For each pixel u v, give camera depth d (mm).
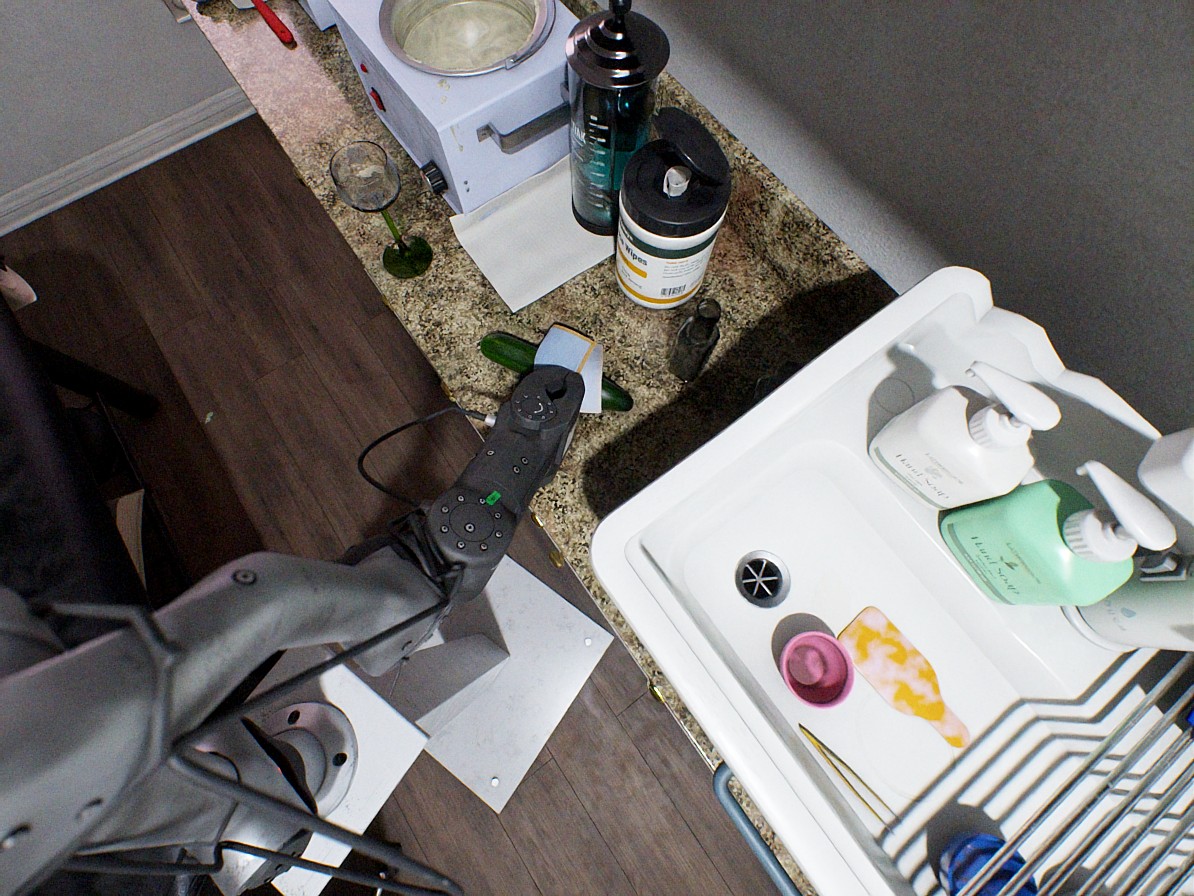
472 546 376
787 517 476
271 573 206
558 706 1351
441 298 687
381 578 315
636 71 492
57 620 797
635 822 1284
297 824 173
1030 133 445
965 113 477
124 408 1523
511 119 608
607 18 487
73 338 1686
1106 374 504
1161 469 289
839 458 469
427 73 585
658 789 1306
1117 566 349
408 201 735
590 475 615
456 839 1274
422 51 654
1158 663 408
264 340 1684
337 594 249
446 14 672
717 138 643
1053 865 396
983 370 340
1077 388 407
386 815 1289
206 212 1836
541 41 590
